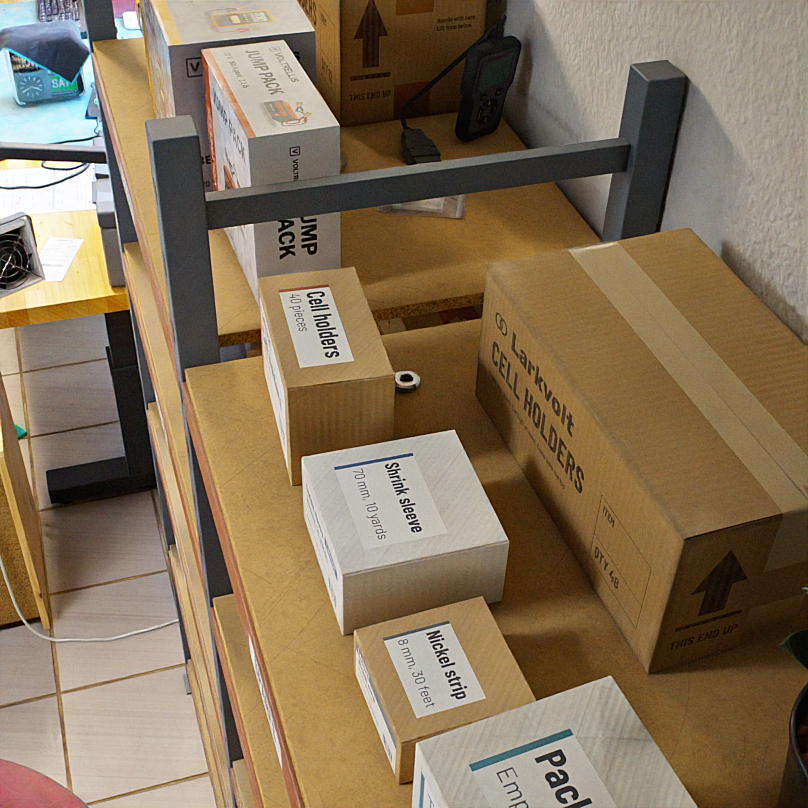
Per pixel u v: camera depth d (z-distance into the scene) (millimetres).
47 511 3113
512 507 994
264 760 1189
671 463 822
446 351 1152
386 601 874
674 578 795
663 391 882
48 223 2690
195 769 2549
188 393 1118
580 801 644
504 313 988
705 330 940
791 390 886
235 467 1021
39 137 2986
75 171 2868
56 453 3282
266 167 1099
